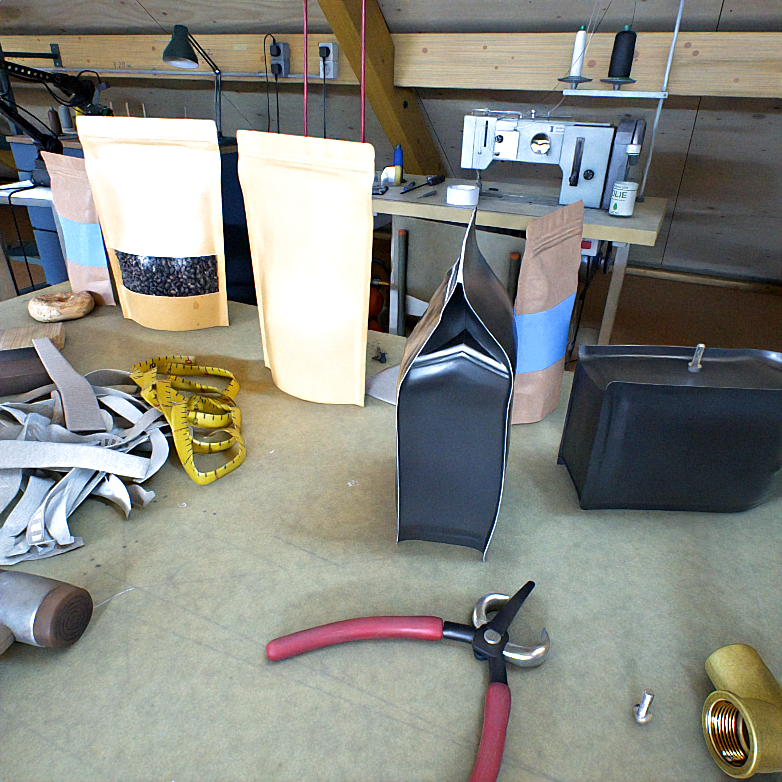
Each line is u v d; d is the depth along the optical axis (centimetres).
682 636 42.4
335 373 68.4
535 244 57.0
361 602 44.5
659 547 50.3
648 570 48.0
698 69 200.4
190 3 262.9
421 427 45.2
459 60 232.1
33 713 36.4
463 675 39.3
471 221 42.9
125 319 93.3
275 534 50.8
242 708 36.9
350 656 40.4
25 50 327.5
